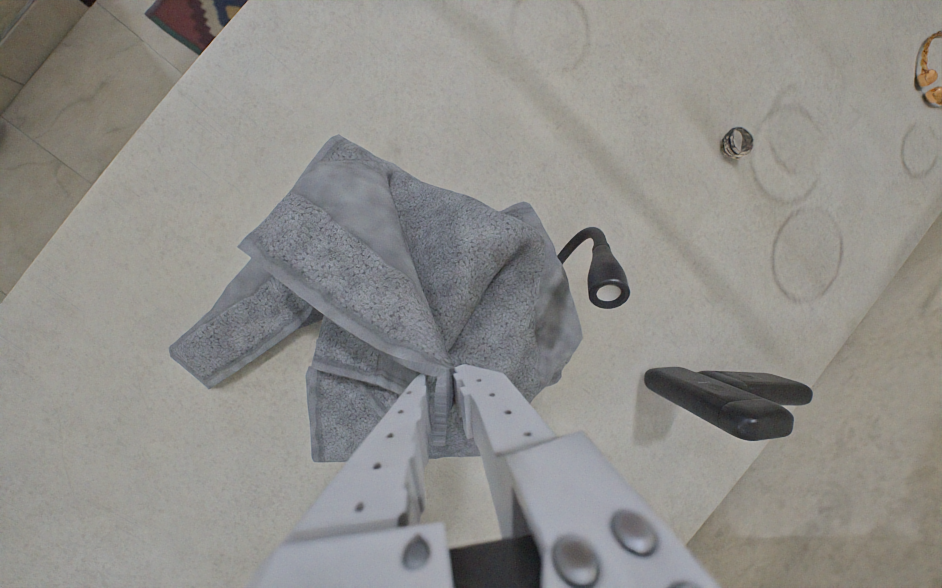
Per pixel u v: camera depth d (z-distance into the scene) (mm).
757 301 240
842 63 228
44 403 171
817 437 246
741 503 258
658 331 228
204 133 169
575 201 207
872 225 250
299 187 123
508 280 167
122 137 767
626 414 232
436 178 192
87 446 177
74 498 179
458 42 184
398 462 65
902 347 238
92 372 173
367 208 130
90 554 184
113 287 170
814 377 259
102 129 757
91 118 751
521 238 143
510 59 190
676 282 226
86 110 747
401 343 104
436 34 182
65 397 173
